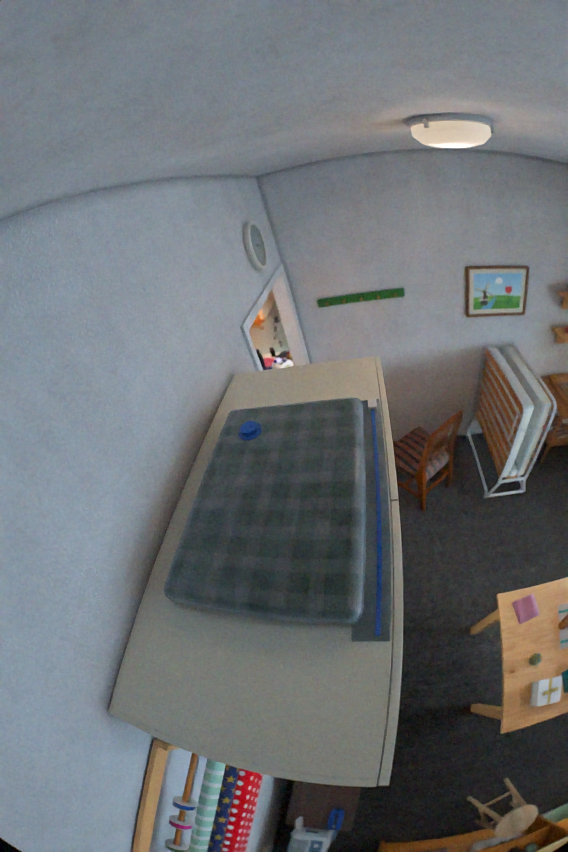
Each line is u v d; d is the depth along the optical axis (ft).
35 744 0.603
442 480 9.111
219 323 3.789
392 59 0.637
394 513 2.061
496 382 7.166
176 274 2.878
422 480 7.752
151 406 2.460
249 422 2.830
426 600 6.592
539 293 6.157
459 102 1.175
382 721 1.061
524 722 2.078
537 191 4.358
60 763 0.646
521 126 1.481
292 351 8.593
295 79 0.856
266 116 1.414
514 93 0.730
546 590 3.616
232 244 4.306
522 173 4.202
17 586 1.062
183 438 2.879
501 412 7.091
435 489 8.960
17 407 1.270
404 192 5.441
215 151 2.087
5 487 1.144
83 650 1.325
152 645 1.670
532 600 3.567
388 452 2.479
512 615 3.606
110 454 1.965
